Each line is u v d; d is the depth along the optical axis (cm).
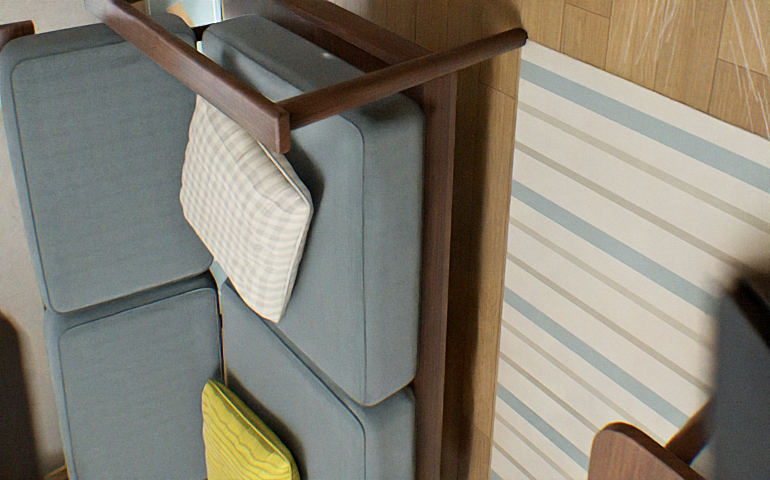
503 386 195.9
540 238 174.4
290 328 180.6
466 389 208.8
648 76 144.7
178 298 203.9
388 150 147.2
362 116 146.4
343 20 170.9
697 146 139.6
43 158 176.0
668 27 139.3
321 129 152.0
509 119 174.2
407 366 169.4
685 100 140.0
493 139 179.5
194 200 172.7
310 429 185.2
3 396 8.2
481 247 191.2
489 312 194.4
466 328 202.9
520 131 171.7
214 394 206.8
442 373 182.5
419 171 154.3
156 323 202.3
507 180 179.1
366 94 142.7
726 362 8.3
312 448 186.4
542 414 187.2
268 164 155.6
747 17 128.0
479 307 197.0
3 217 319.6
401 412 173.7
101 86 176.7
